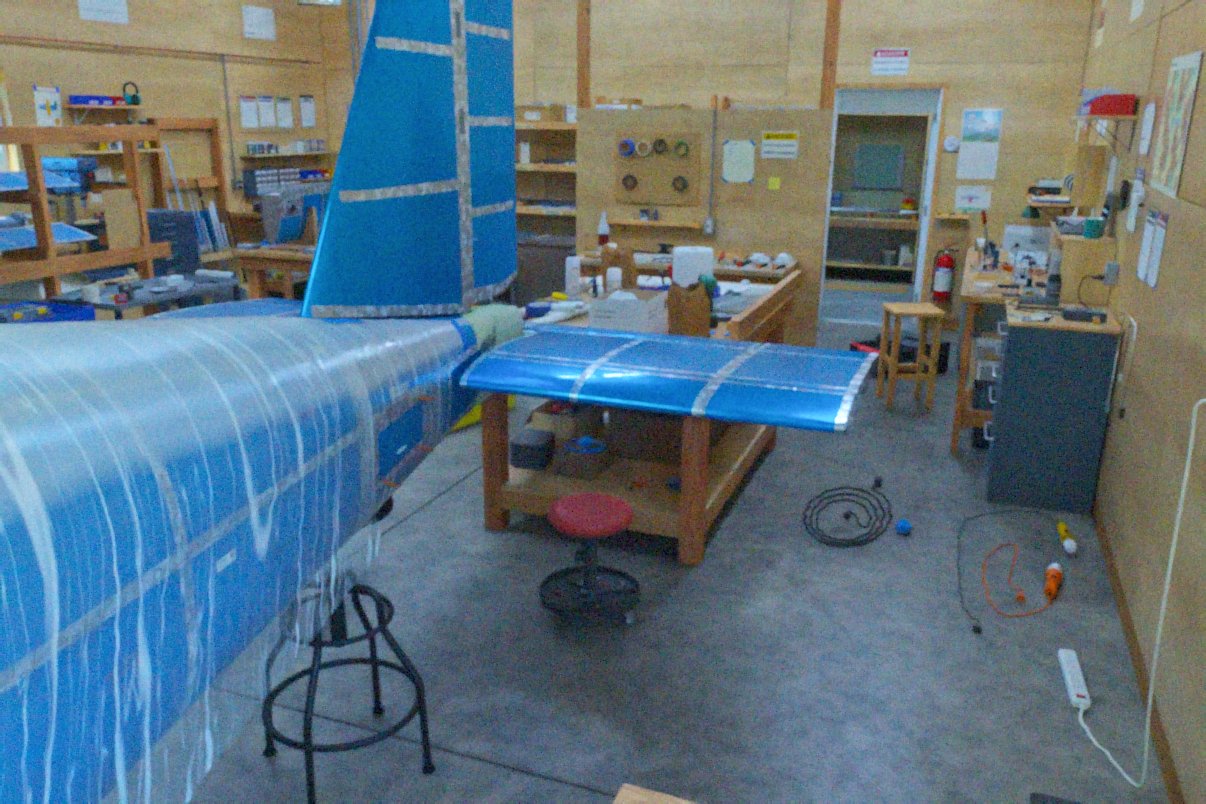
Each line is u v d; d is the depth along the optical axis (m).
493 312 3.076
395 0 2.436
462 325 2.840
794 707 3.034
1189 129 3.433
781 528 4.358
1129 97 4.646
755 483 4.893
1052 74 7.665
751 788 2.666
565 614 3.407
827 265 11.788
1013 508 4.608
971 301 5.087
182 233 7.873
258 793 2.629
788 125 6.491
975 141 7.993
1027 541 4.248
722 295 4.937
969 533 4.325
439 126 2.665
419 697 2.650
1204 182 3.106
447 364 2.655
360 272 2.392
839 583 3.847
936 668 3.258
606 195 7.094
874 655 3.333
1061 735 2.909
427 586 3.791
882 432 5.709
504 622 3.527
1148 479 3.392
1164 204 3.708
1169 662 2.805
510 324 3.174
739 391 2.538
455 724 2.934
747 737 2.885
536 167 8.991
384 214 2.458
